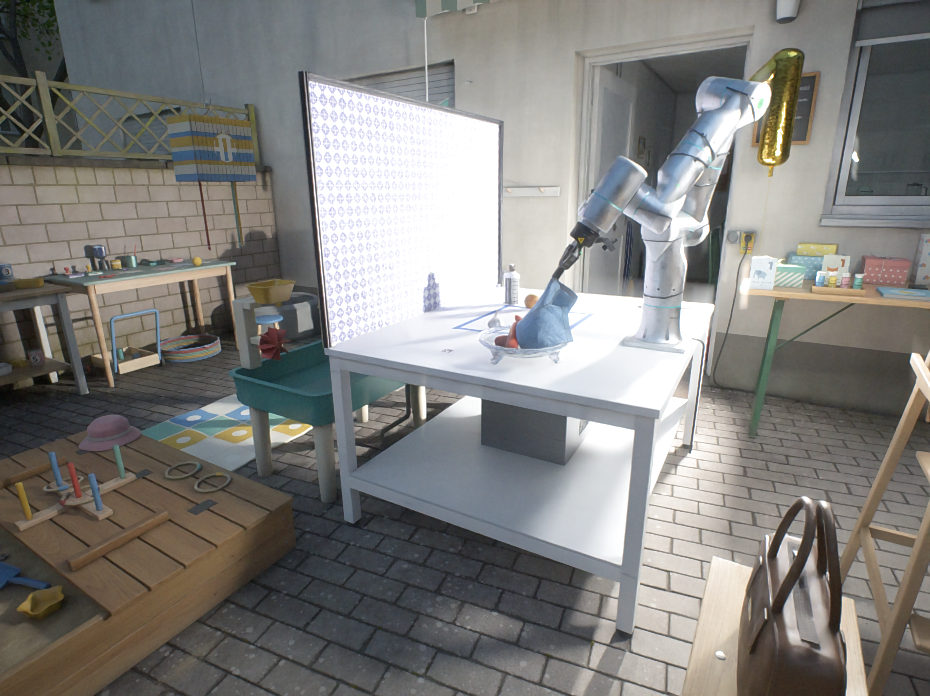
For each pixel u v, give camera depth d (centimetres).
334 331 177.8
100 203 368.2
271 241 500.2
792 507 73.2
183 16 495.9
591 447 202.8
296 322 442.8
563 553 146.7
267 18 442.1
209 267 385.8
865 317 278.3
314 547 182.7
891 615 111.4
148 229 399.4
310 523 196.2
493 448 203.2
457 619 150.8
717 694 77.3
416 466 190.5
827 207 282.7
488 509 163.9
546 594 159.8
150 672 134.3
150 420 289.5
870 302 219.2
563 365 153.2
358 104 172.9
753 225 294.9
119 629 131.3
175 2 496.8
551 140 342.7
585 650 139.7
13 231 327.0
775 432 264.3
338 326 179.1
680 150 141.3
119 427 214.6
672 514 198.4
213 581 154.3
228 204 455.3
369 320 193.2
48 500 174.6
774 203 286.9
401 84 398.8
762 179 286.9
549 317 150.7
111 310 384.3
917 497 205.8
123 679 132.4
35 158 328.5
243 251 475.0
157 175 399.5
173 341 421.0
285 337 440.7
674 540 183.5
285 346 429.3
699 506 203.1
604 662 136.0
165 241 412.0
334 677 132.8
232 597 159.9
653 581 164.2
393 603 157.3
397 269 203.8
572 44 320.5
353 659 138.0
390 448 204.4
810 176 275.2
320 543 184.8
